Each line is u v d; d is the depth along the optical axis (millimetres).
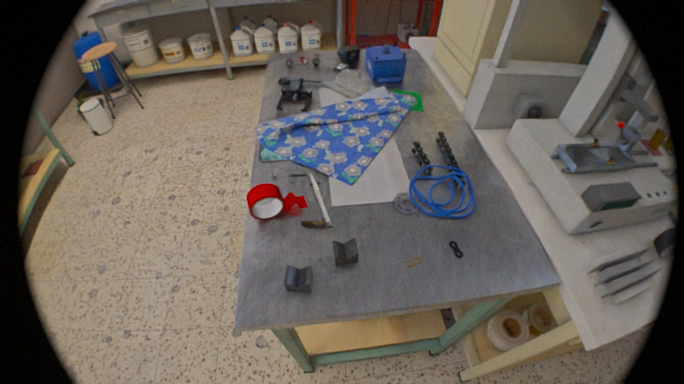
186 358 1260
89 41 2457
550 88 834
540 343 711
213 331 1348
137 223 1743
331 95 1043
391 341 1158
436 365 1270
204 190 1928
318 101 1020
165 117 2484
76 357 1197
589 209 597
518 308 1242
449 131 921
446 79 1145
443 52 1164
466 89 1021
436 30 3375
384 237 661
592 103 688
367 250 638
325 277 596
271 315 544
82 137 2323
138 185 1951
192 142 2254
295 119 937
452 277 600
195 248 1641
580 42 891
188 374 1216
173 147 2215
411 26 3088
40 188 1716
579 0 769
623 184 595
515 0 666
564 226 665
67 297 1399
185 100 2661
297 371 1249
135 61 2680
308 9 3038
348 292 576
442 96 1058
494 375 1235
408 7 3134
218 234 1706
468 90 1018
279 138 864
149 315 1379
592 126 774
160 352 1268
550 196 707
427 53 1305
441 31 1164
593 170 658
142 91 2800
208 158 2133
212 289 1486
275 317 542
